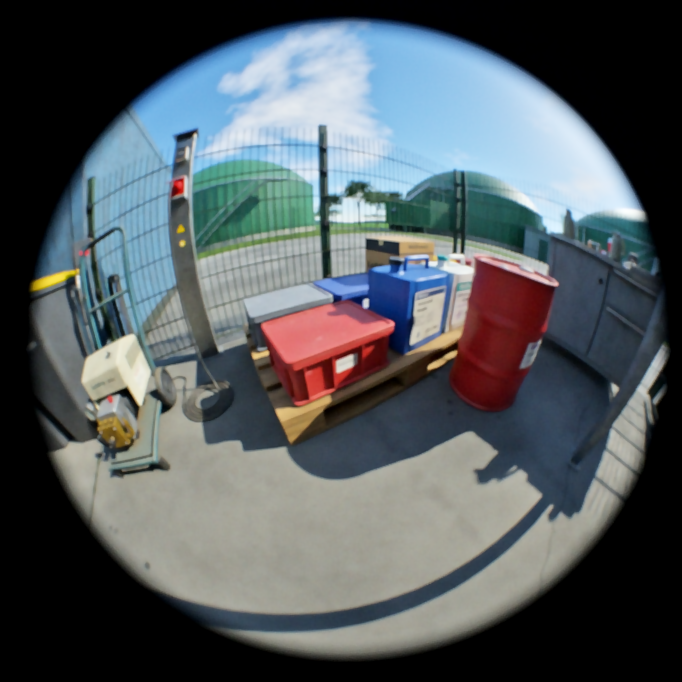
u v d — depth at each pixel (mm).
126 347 510
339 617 143
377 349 772
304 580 259
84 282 333
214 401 846
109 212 518
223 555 272
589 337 707
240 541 339
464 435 677
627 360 368
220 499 455
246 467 586
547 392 768
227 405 820
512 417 699
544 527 220
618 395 213
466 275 942
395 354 908
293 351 627
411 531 399
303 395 661
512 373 643
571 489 274
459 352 854
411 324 840
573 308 805
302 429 673
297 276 2735
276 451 659
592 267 563
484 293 640
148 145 674
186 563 182
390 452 657
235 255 6404
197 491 453
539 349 1121
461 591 160
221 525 370
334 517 458
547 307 503
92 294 511
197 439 650
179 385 916
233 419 768
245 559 285
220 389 904
